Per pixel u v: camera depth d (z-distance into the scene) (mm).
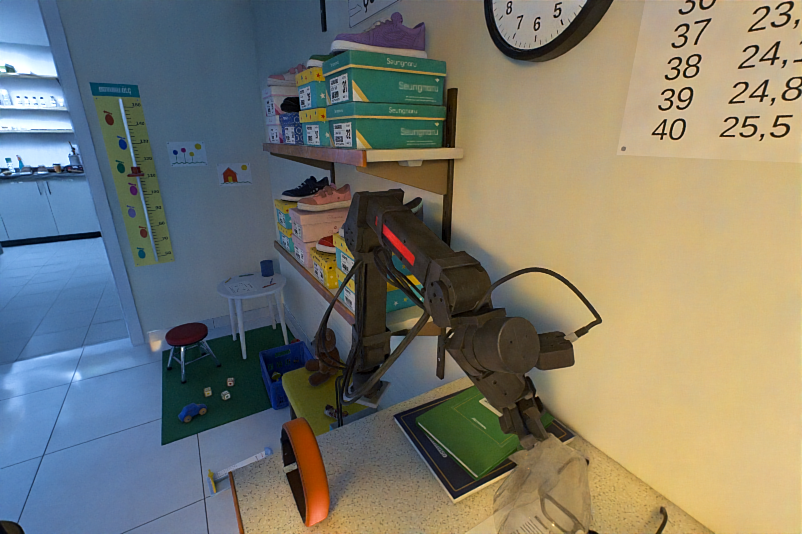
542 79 663
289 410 1932
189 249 2526
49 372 2240
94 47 2010
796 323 433
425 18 908
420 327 496
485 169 821
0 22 3759
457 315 474
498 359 394
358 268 658
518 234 771
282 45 1902
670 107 499
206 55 2270
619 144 564
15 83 4704
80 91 2031
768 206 437
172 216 2420
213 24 2244
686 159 499
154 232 2387
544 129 677
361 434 722
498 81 748
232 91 2392
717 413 518
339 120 828
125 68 2098
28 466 1605
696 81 471
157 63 2163
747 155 441
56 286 3512
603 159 594
